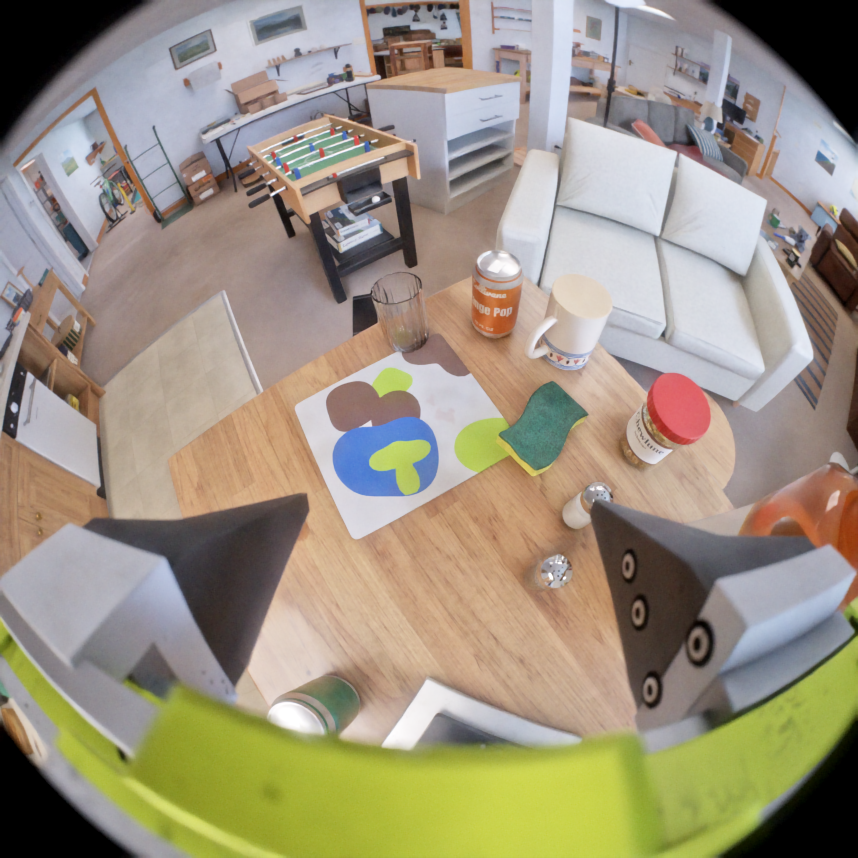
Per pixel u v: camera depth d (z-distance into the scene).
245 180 2.719
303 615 0.383
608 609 0.359
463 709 0.315
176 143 2.260
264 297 1.946
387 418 0.479
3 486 0.651
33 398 1.000
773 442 1.331
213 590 0.059
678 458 0.425
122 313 2.153
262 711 1.053
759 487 1.251
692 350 1.163
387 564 0.405
